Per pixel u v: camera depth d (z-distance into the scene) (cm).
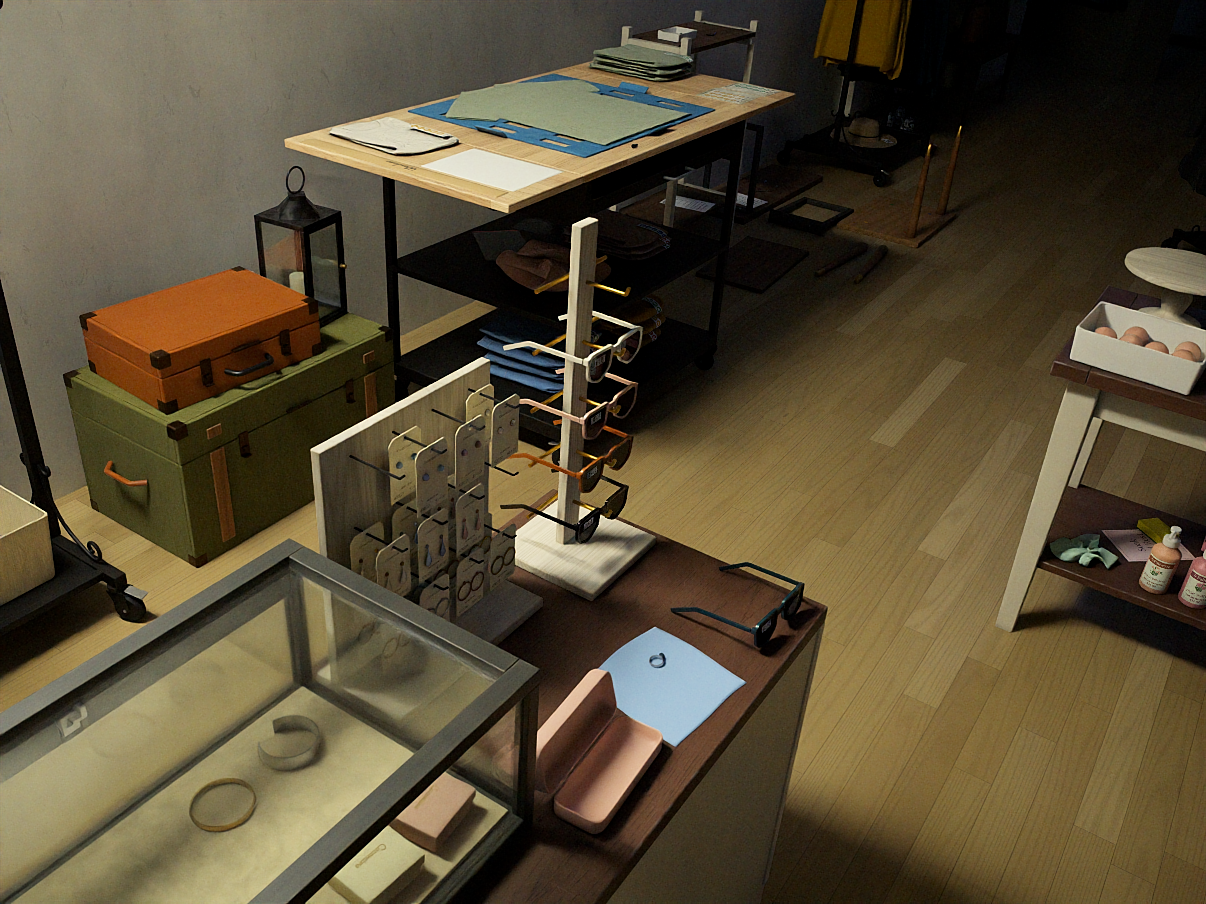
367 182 347.6
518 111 310.2
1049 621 273.4
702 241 355.6
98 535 277.8
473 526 139.4
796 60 592.1
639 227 345.7
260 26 293.6
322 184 331.7
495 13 372.0
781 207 526.9
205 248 303.0
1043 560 257.7
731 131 336.5
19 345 266.0
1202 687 256.0
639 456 328.2
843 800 219.7
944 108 744.4
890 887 202.7
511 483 311.0
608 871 117.8
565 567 160.6
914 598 277.8
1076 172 628.9
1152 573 247.4
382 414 127.0
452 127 295.0
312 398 283.0
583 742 130.1
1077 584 287.5
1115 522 273.9
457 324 399.1
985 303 449.9
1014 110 753.2
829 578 282.6
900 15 549.2
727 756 141.2
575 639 149.6
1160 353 219.4
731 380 375.1
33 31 243.3
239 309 269.7
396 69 341.6
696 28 456.7
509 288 312.2
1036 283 473.3
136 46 265.3
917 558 292.8
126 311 264.6
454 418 132.0
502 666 109.4
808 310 431.5
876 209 538.0
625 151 286.3
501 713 105.4
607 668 144.9
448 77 363.0
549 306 303.2
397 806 94.4
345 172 338.1
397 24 335.5
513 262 314.7
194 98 283.9
